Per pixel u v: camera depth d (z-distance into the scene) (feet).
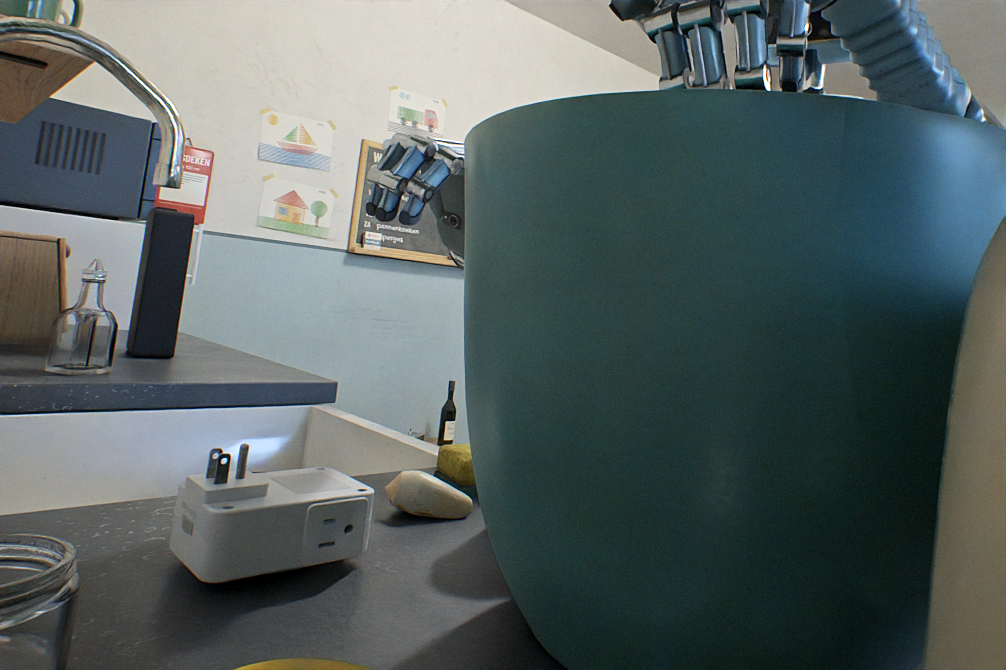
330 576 1.260
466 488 1.833
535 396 0.892
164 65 8.513
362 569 1.305
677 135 0.800
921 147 0.791
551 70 13.086
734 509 0.790
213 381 3.305
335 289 10.108
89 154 5.374
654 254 0.807
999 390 0.359
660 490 0.807
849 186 0.779
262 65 9.340
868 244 0.783
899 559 0.823
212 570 1.139
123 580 1.162
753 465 0.784
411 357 11.020
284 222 9.560
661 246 0.804
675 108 0.800
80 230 5.207
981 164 0.823
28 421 2.764
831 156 0.776
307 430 3.568
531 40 12.724
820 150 0.776
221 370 3.691
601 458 0.834
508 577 1.027
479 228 1.019
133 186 5.585
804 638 0.821
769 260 0.779
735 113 0.783
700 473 0.793
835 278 0.779
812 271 0.777
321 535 1.257
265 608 1.115
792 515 0.787
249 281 9.254
